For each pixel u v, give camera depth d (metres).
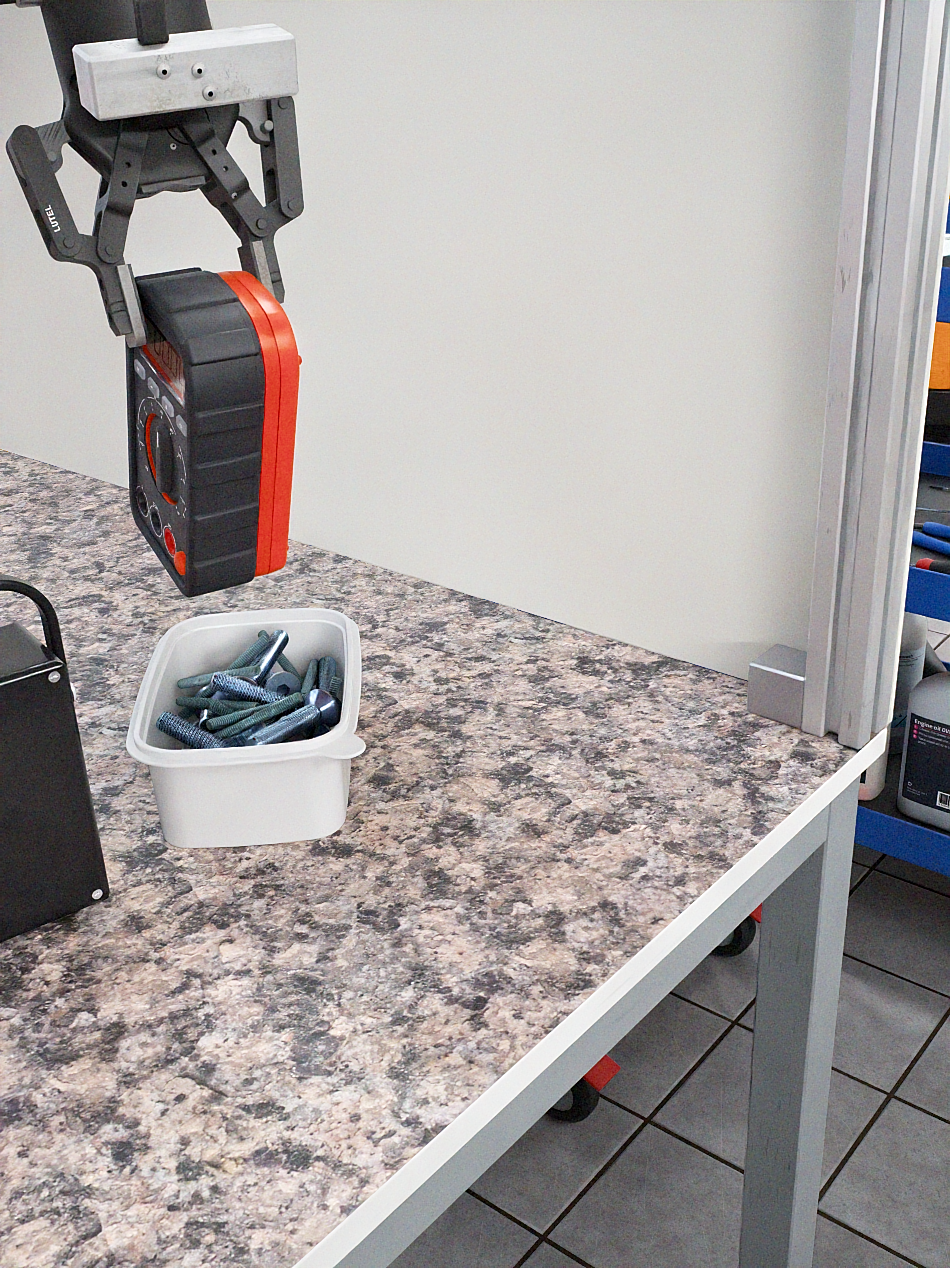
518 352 0.931
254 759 0.712
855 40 0.668
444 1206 0.596
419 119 0.914
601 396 0.898
